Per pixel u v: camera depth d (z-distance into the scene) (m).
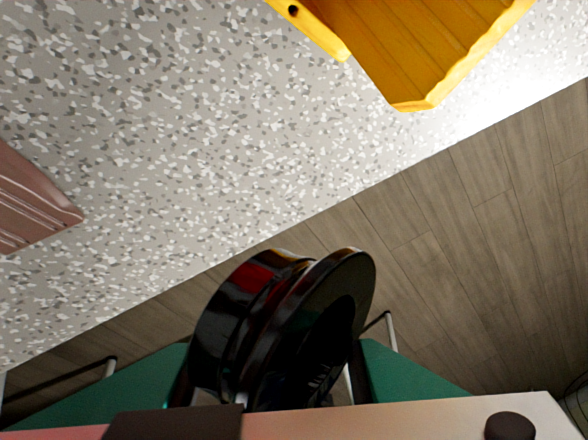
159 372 0.088
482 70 0.282
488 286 1.923
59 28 0.195
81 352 1.373
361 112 0.270
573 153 1.619
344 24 0.203
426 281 1.756
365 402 0.092
